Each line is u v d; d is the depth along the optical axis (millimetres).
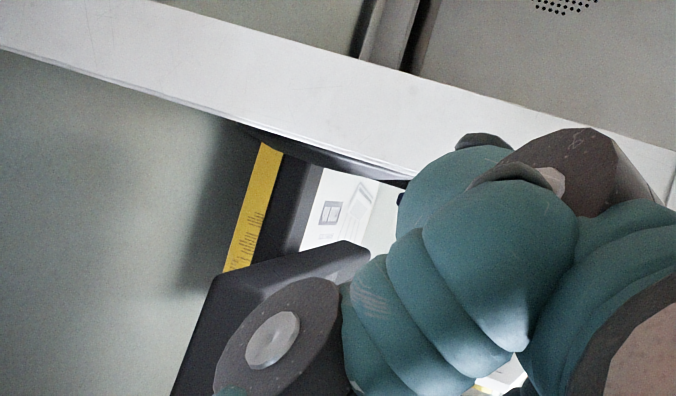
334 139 521
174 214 1077
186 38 542
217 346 582
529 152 124
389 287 109
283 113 528
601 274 102
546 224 105
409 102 513
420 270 107
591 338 97
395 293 108
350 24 1397
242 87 534
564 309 103
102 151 910
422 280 107
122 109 921
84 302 959
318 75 524
